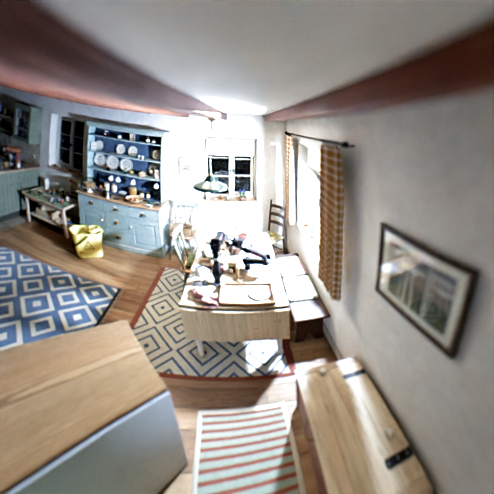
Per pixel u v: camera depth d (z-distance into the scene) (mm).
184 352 711
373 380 411
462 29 305
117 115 3179
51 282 803
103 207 2264
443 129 721
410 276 629
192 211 2978
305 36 340
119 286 1300
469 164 574
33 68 187
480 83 274
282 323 984
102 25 282
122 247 2106
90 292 986
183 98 1006
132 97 497
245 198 3253
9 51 142
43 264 964
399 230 819
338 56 439
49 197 1972
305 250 2108
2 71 409
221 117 2753
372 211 1067
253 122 3696
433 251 579
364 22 291
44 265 960
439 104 761
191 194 3074
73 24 269
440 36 335
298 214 2582
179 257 1705
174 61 475
